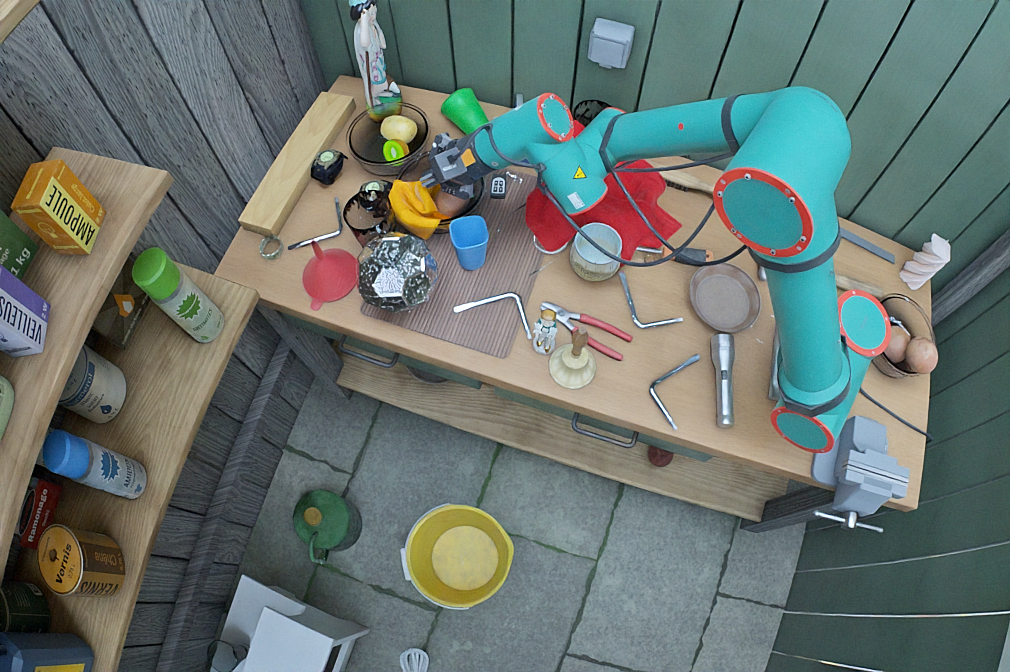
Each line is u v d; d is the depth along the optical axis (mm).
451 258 1135
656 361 1059
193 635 1474
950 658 773
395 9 1110
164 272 715
